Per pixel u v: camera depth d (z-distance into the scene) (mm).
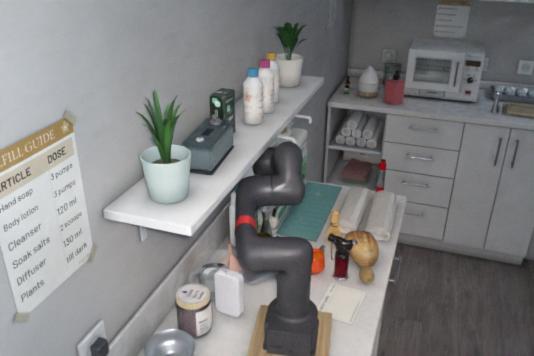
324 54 2808
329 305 1470
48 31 860
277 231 1803
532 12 3032
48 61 871
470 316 2763
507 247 3072
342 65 3344
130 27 1078
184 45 1309
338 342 1346
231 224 1677
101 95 1021
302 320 1280
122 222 1164
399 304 2845
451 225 3129
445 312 2790
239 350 1319
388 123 2992
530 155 2810
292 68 1795
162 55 1216
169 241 1399
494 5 3081
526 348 2562
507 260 3180
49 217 931
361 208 1886
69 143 951
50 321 980
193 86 1392
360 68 3495
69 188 971
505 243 3065
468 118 2824
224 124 1307
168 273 1423
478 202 3015
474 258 3226
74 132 962
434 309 2810
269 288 1537
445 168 2994
